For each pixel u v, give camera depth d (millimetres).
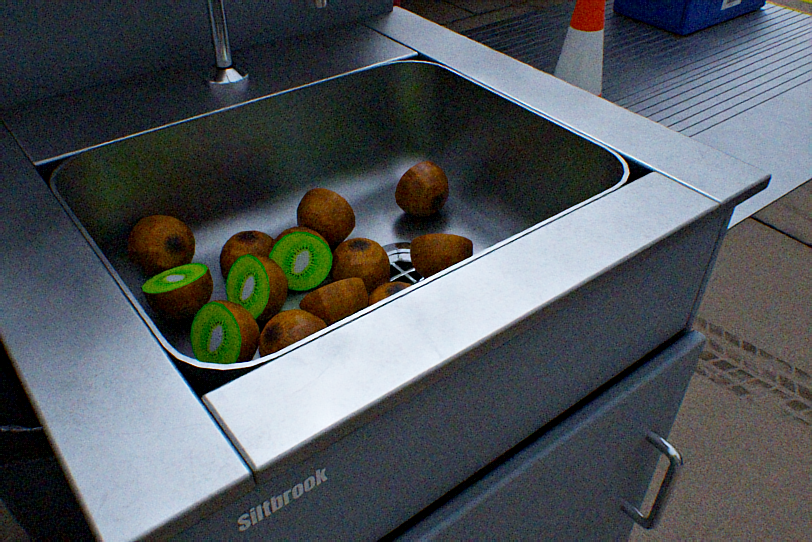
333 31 770
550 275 445
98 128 589
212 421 352
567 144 608
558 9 3389
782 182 2246
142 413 355
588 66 1602
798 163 2335
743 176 543
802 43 3092
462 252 604
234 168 655
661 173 547
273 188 695
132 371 377
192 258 631
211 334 533
